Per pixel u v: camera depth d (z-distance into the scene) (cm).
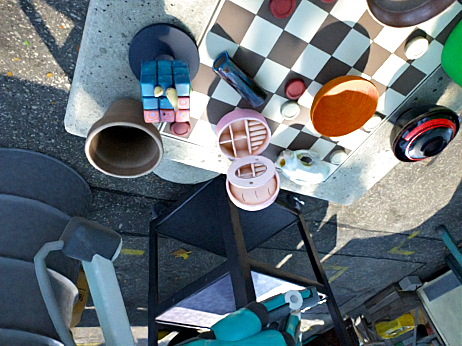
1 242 113.7
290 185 76.5
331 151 70.2
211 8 44.8
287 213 181.7
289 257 263.8
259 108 58.6
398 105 63.6
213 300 136.3
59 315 11.1
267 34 48.8
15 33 109.5
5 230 117.1
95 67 48.1
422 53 54.5
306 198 207.5
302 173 65.2
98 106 52.9
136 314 298.0
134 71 48.5
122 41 46.0
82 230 11.7
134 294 267.1
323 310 380.3
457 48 52.1
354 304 382.5
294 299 17.7
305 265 280.1
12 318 102.1
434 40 54.3
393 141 62.4
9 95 125.0
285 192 199.2
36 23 108.3
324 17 48.3
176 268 246.2
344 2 47.2
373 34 51.6
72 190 150.8
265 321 16.5
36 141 142.3
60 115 134.9
